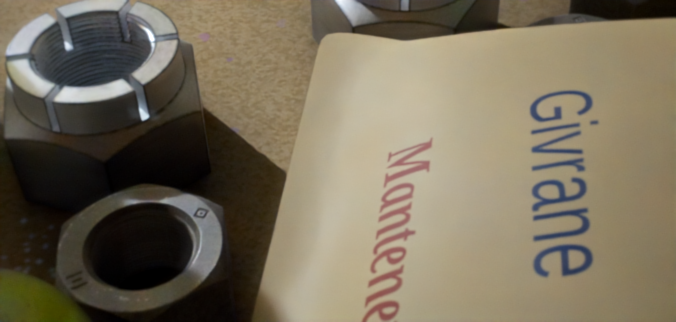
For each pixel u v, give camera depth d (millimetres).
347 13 399
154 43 360
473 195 238
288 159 388
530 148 243
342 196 280
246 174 382
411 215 246
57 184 361
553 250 212
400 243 240
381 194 264
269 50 438
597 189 222
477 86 275
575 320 195
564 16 395
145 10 374
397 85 301
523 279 208
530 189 230
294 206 285
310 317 251
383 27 395
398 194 257
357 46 337
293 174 295
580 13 427
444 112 273
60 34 373
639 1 403
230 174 383
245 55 436
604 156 231
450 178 248
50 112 344
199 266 307
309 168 296
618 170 225
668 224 208
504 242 220
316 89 323
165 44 358
